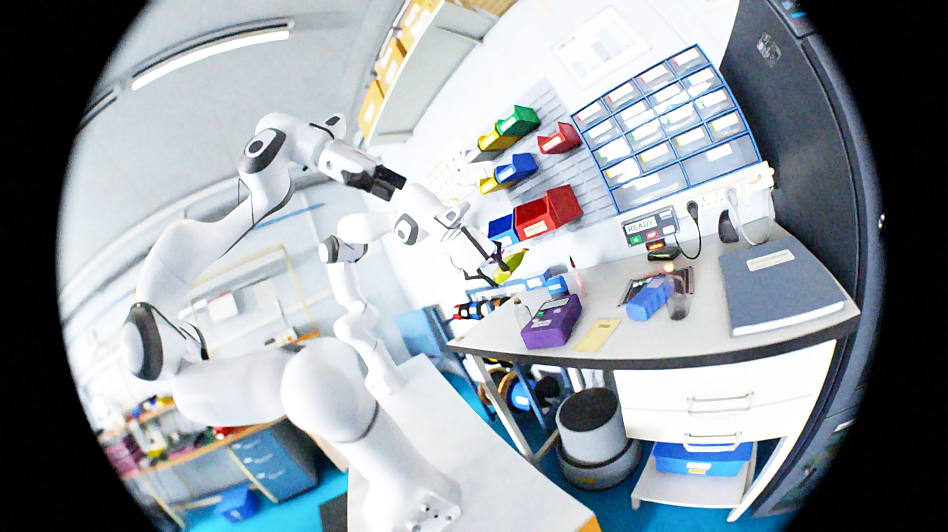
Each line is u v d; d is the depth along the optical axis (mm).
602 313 485
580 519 174
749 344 149
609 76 552
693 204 390
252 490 773
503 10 636
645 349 294
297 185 1939
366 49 1278
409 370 1064
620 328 390
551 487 259
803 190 116
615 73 532
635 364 292
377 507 226
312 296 1969
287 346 286
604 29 461
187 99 531
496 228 969
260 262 1501
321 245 779
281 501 745
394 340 2350
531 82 761
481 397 1369
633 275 581
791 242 167
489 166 1092
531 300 832
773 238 240
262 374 225
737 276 251
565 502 217
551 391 1149
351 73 1456
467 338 740
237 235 322
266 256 1533
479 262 596
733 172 306
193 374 150
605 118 509
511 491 281
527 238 781
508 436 1204
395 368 940
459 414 587
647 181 496
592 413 705
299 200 2051
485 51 820
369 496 250
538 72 719
